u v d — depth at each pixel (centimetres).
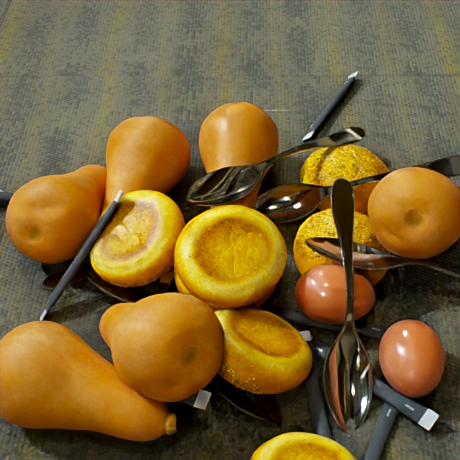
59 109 78.2
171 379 48.3
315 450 49.2
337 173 66.2
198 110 77.6
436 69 81.5
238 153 65.2
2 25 89.0
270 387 52.3
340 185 59.9
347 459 48.8
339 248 60.1
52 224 59.4
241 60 83.3
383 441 52.2
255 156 65.7
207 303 55.2
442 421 53.7
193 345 48.6
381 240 59.1
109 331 53.6
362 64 82.4
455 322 59.4
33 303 61.5
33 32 87.9
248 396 55.4
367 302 57.1
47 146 74.4
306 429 53.5
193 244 55.4
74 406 50.3
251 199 64.7
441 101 77.8
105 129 75.9
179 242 55.9
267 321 56.2
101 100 79.1
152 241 58.5
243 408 53.9
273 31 87.0
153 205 60.0
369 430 53.3
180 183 70.5
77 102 78.9
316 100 78.3
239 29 87.4
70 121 76.9
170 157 65.8
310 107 77.6
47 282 62.6
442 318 59.6
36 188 60.0
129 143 65.3
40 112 77.9
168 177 66.2
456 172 64.2
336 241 60.2
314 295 56.4
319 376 56.4
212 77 81.4
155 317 48.2
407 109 77.1
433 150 72.8
